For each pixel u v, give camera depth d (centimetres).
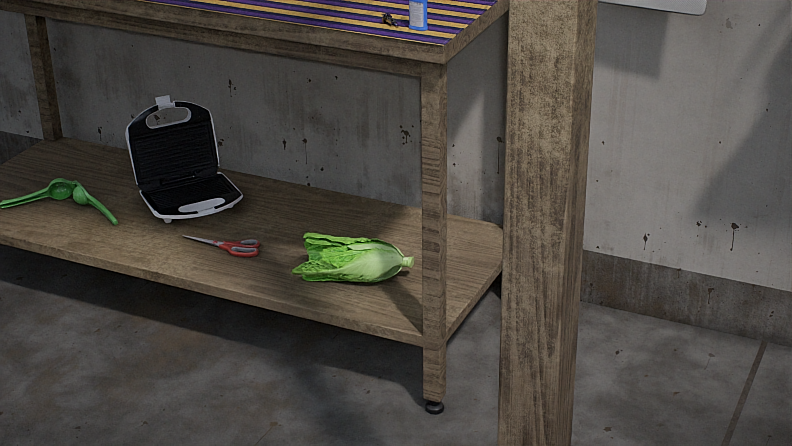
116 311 325.7
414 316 284.5
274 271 302.6
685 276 311.2
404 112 324.7
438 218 262.3
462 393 292.8
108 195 338.5
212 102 349.4
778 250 297.9
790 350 306.3
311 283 297.5
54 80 370.3
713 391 292.2
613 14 289.8
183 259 308.1
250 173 354.6
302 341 312.5
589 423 282.4
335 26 249.9
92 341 313.7
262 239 316.3
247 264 305.6
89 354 308.8
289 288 295.7
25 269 344.9
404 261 295.3
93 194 339.1
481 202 326.7
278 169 349.8
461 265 303.9
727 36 280.9
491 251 309.5
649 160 301.8
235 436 280.1
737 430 279.5
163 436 280.4
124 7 268.4
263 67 337.1
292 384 296.8
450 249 310.7
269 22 254.6
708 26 281.8
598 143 305.5
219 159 357.1
